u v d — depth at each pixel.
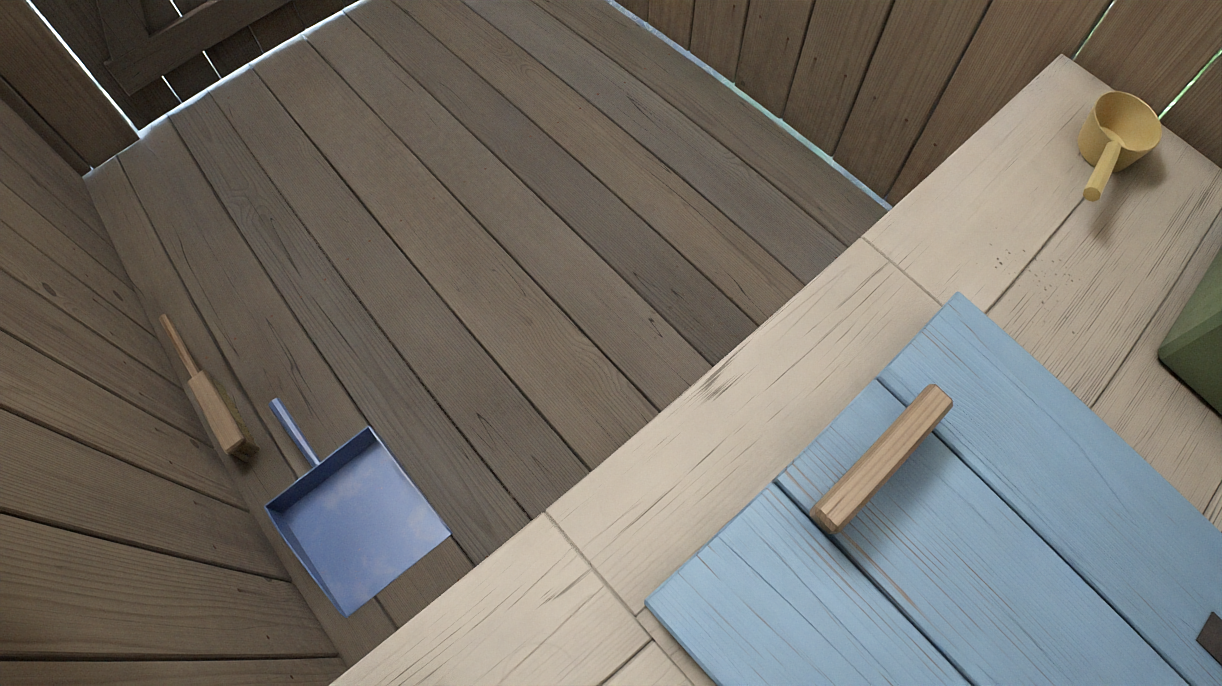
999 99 0.869
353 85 1.366
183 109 1.358
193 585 0.631
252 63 1.415
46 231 0.880
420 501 0.971
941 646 0.419
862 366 0.562
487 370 1.066
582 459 1.001
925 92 0.967
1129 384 0.549
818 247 1.162
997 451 0.480
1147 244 0.618
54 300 0.762
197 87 1.346
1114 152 0.601
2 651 0.343
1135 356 0.561
